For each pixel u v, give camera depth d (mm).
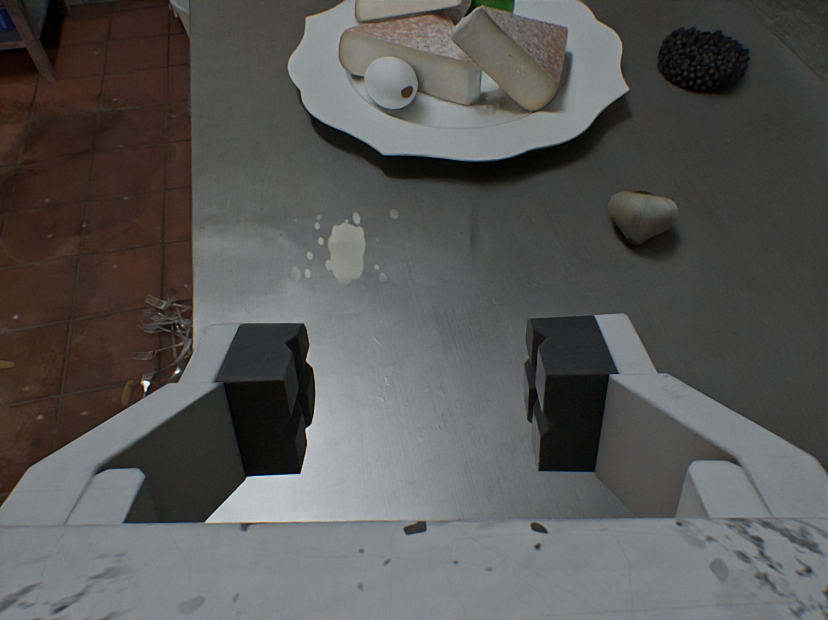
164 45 2176
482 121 582
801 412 407
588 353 89
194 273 486
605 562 50
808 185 534
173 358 1342
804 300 461
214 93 628
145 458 78
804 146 565
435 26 601
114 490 69
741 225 508
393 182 545
